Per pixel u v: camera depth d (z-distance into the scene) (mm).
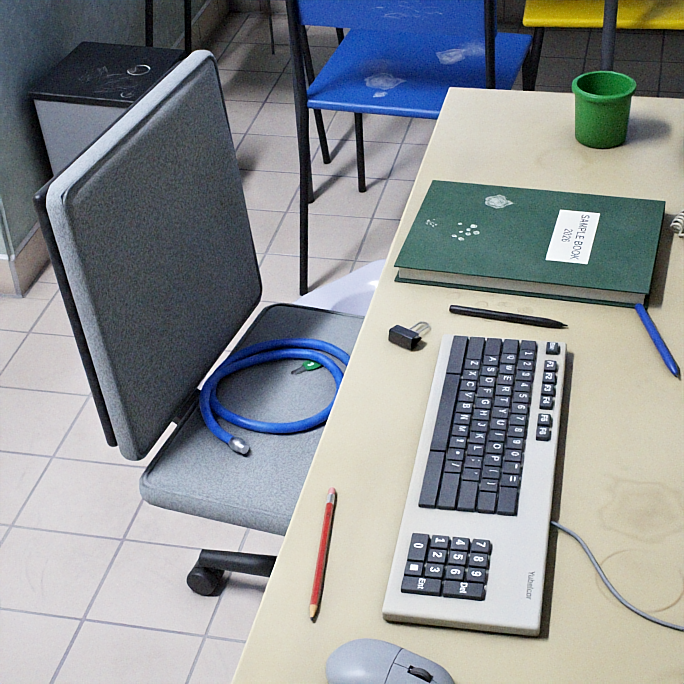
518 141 1947
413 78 2780
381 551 1302
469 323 1594
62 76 2951
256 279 2094
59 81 2932
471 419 1428
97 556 2347
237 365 1979
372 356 1552
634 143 1924
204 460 1841
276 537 2361
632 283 1600
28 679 2137
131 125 1716
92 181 1636
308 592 1264
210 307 1935
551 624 1218
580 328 1575
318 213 3236
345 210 3241
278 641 1218
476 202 1768
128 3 3463
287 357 1998
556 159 1899
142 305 1766
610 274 1618
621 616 1221
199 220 1894
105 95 2865
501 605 1218
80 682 2127
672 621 1214
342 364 1986
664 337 1553
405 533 1297
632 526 1312
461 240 1696
